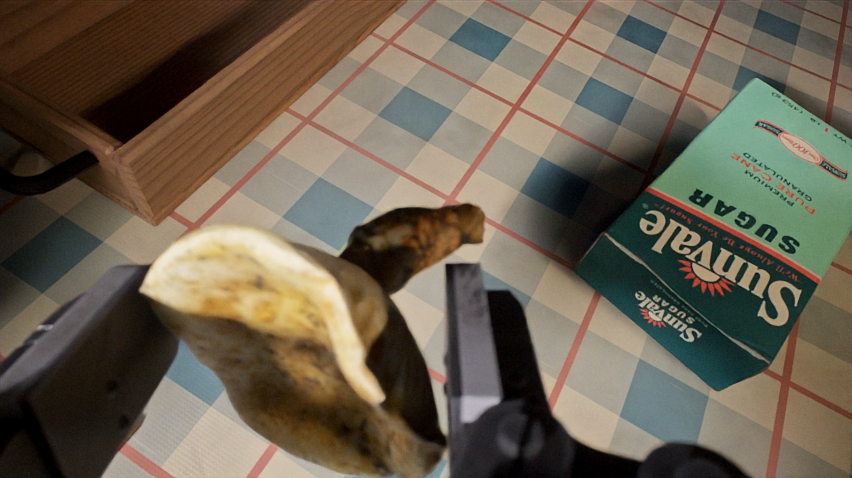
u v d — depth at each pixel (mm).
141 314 97
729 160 288
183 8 344
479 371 73
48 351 78
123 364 91
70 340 80
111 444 87
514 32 393
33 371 74
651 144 350
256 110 290
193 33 333
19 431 70
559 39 396
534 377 78
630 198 322
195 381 229
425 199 299
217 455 215
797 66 421
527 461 59
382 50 360
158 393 224
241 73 263
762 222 268
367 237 109
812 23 459
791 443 251
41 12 291
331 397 110
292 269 75
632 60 396
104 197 269
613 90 374
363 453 111
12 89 235
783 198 278
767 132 303
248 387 112
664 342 265
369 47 360
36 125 244
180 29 333
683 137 358
